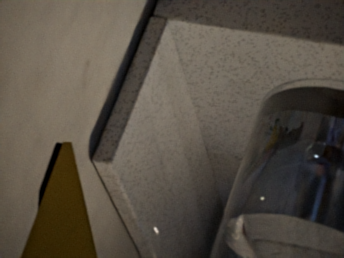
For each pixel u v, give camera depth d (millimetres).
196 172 589
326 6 472
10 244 387
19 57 365
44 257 185
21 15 360
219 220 669
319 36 463
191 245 610
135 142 472
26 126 381
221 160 611
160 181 523
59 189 220
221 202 665
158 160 513
